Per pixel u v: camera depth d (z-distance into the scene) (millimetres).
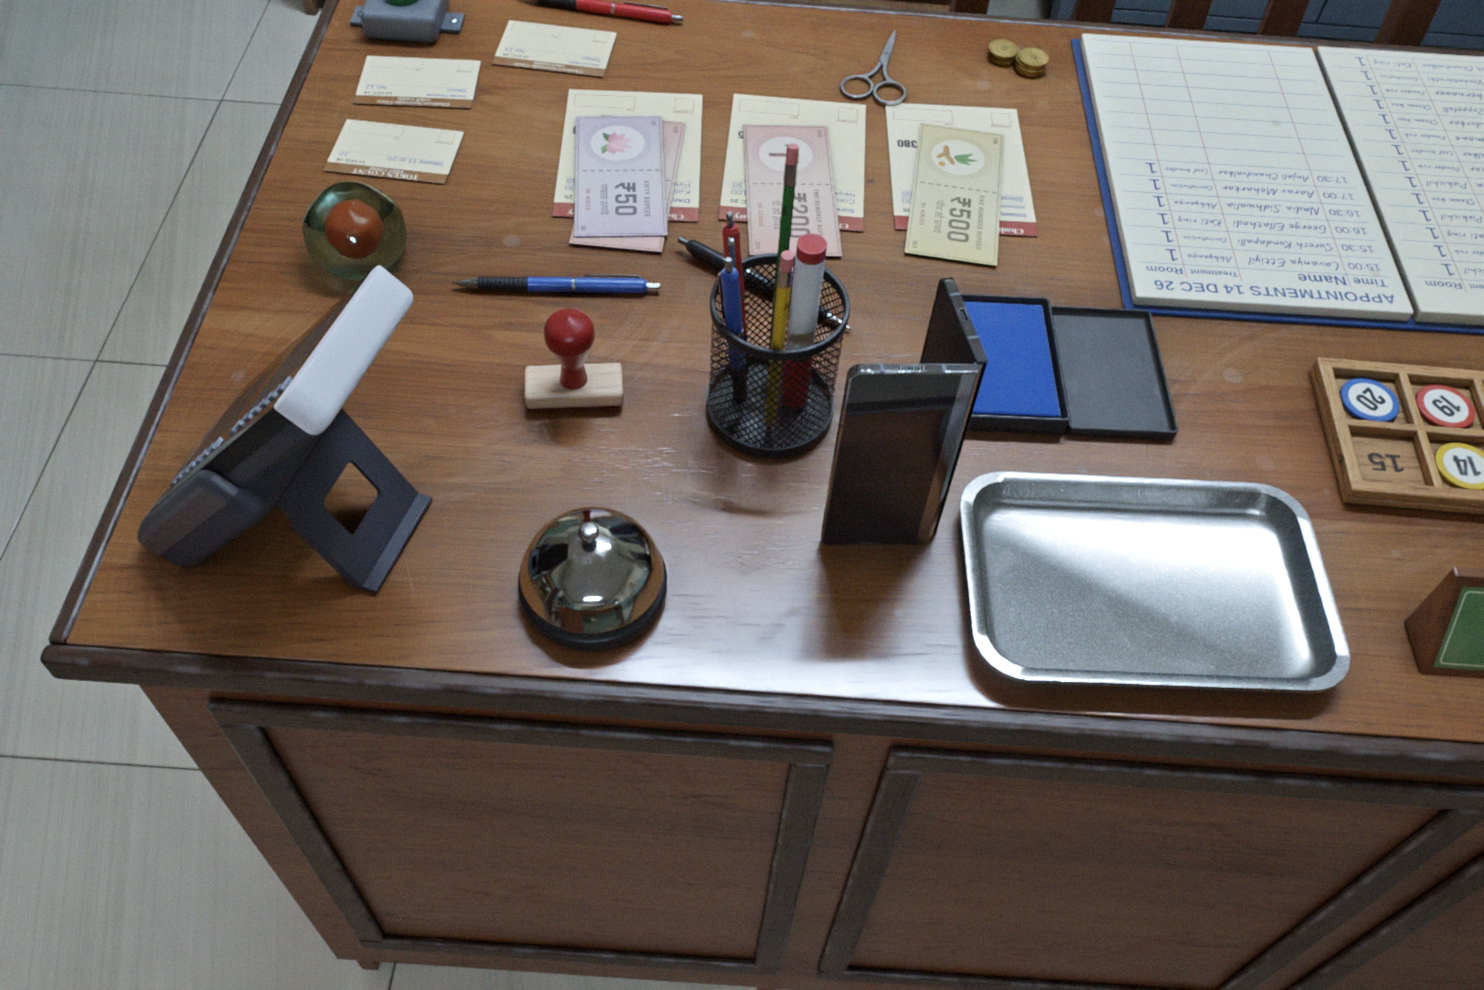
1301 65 1046
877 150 973
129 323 1846
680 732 781
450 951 1166
